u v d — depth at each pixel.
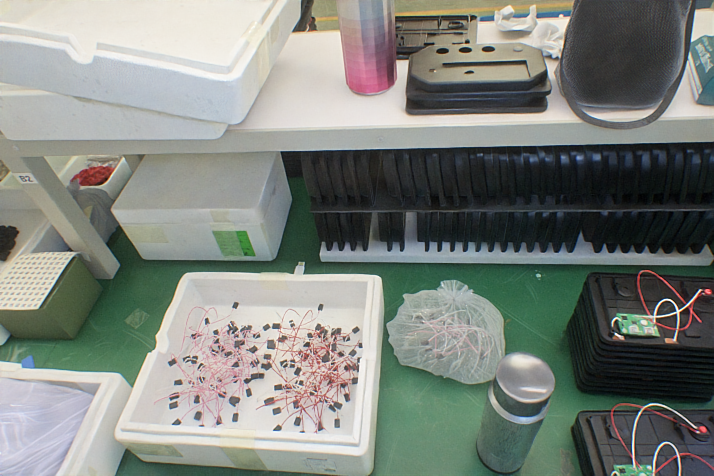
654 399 0.715
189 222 0.915
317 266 0.960
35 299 0.830
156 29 0.648
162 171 0.983
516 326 0.822
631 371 0.668
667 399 0.710
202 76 0.517
